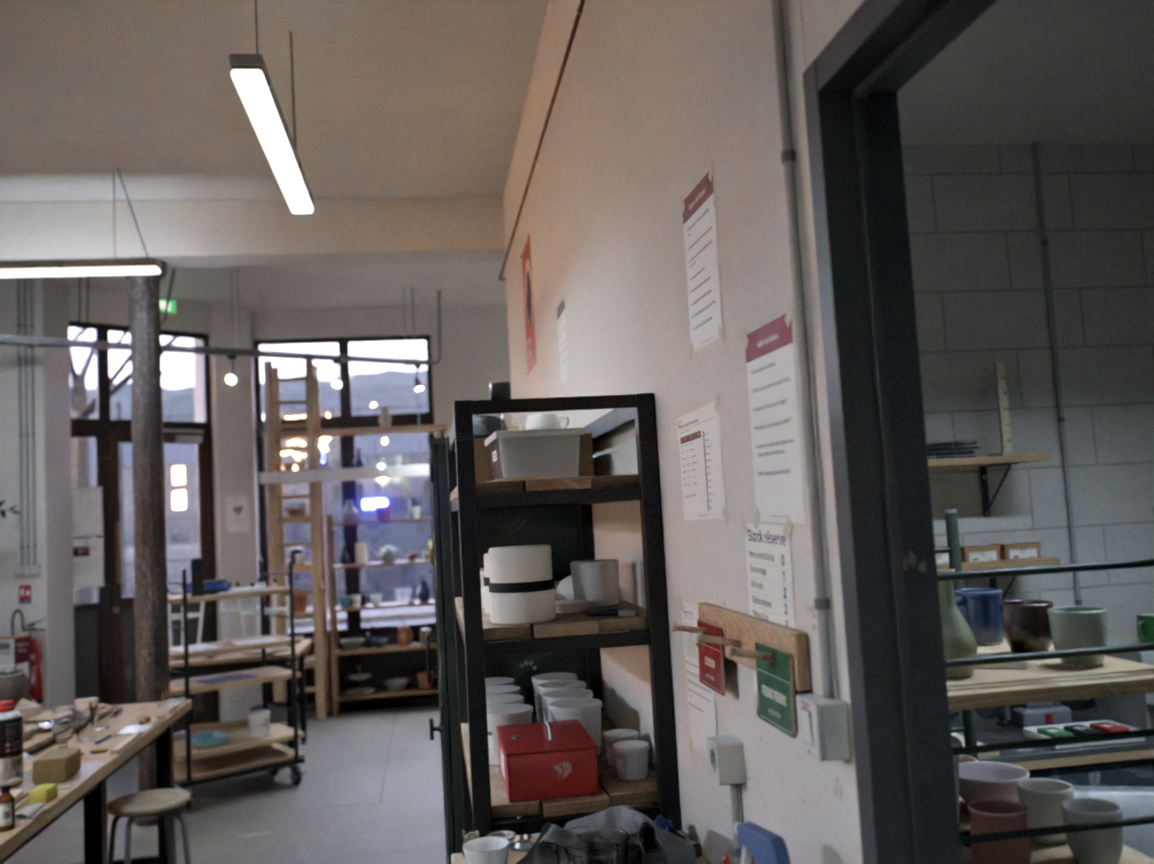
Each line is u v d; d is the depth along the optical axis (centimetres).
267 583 848.1
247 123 463.7
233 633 810.5
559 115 353.3
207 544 809.4
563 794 221.1
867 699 121.5
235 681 589.9
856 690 123.6
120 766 368.9
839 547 126.8
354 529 861.0
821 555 131.9
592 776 222.3
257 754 612.7
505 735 238.7
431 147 506.6
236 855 480.2
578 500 223.3
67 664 708.6
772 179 146.4
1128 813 225.1
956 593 185.3
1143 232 346.7
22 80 407.8
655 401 226.4
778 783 155.4
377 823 518.6
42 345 640.1
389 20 375.6
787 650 142.8
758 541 159.4
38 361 688.1
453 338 884.2
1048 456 310.9
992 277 337.5
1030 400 335.5
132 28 370.9
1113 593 333.6
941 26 111.3
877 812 120.4
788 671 141.1
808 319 135.2
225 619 710.9
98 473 751.0
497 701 269.8
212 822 536.7
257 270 729.4
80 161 499.1
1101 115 319.9
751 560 163.3
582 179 311.1
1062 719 289.2
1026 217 341.2
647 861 178.6
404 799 560.3
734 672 175.7
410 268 748.4
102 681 738.8
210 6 358.4
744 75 156.6
